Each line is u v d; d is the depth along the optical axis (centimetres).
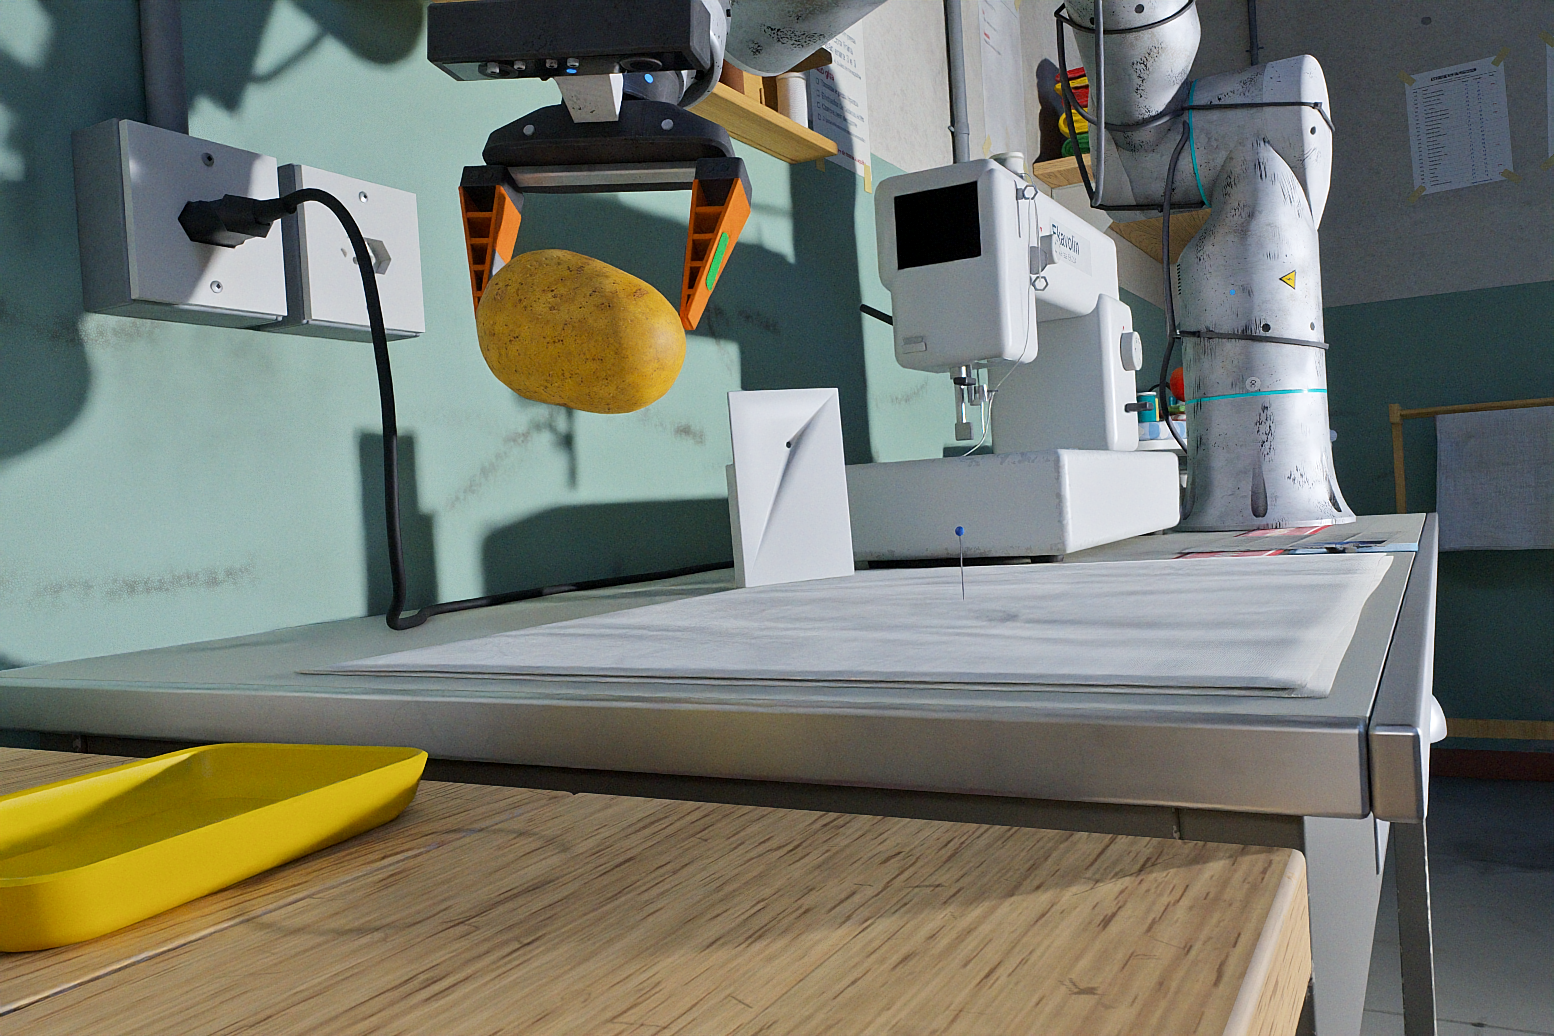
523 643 47.9
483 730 35.9
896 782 29.4
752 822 27.4
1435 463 299.5
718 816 28.1
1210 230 109.6
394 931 21.6
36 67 57.4
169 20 61.2
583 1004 17.9
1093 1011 16.5
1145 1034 15.8
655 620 54.0
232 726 41.5
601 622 54.9
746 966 18.9
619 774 37.1
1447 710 300.6
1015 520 79.2
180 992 19.3
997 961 18.5
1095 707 28.1
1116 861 23.0
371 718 38.2
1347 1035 38.4
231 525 65.5
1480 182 292.2
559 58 53.1
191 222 58.9
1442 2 294.5
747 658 38.9
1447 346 297.1
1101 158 98.0
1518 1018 169.5
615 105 57.0
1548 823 257.7
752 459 72.5
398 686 39.3
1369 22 302.3
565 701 34.4
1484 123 291.3
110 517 59.6
